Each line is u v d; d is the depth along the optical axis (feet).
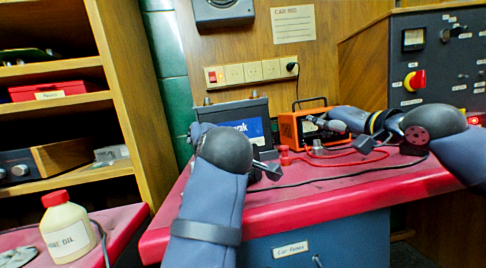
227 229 0.531
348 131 1.268
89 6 1.405
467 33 1.774
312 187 1.100
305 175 1.289
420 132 0.862
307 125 1.789
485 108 1.971
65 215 0.994
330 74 2.926
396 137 0.966
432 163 1.170
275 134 2.352
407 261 3.417
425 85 1.812
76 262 1.005
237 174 0.668
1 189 1.592
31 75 1.484
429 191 1.020
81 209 1.074
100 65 1.501
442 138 0.810
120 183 2.786
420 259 3.416
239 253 1.039
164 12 2.493
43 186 1.601
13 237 1.383
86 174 1.661
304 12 2.693
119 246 1.171
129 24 1.978
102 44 1.463
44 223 0.958
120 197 2.825
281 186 1.148
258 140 1.740
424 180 1.011
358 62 2.088
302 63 2.828
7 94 1.609
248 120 1.690
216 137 0.659
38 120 2.333
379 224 1.149
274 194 1.087
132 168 1.684
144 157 1.770
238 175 0.663
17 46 1.962
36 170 1.627
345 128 1.273
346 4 2.762
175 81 2.672
